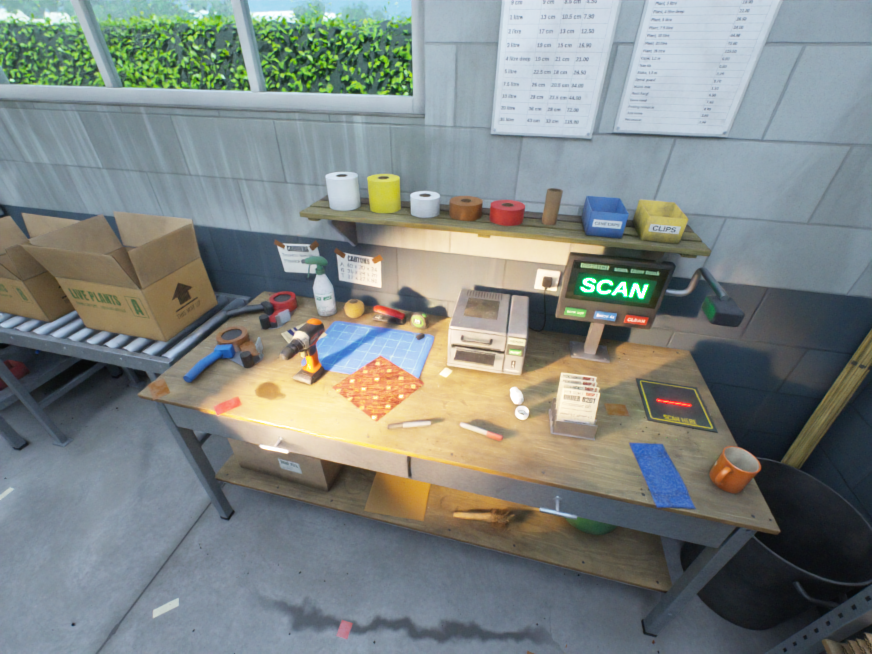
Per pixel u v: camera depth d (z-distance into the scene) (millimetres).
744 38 972
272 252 1714
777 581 1207
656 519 1030
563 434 1148
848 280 1232
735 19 957
